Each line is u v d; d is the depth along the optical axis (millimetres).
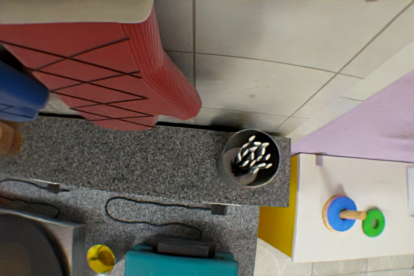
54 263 490
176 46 225
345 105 326
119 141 446
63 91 209
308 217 642
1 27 112
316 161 673
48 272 484
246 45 213
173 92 211
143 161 440
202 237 624
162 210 635
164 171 438
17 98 237
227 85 299
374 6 138
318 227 636
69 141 443
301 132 483
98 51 142
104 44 135
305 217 642
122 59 152
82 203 630
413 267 1444
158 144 448
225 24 188
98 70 168
